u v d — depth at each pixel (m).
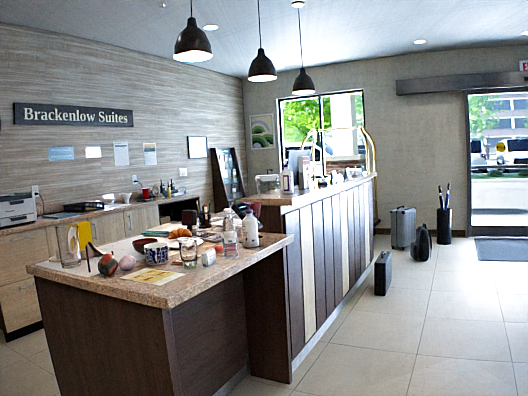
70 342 1.462
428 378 1.955
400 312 2.900
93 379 1.419
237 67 5.736
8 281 2.508
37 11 2.796
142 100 4.497
